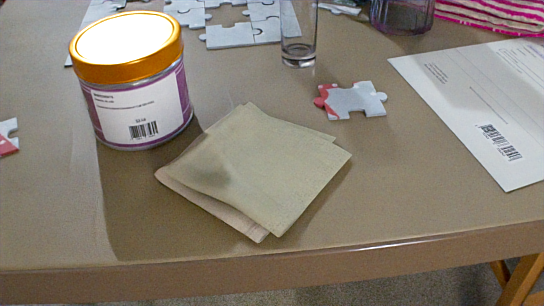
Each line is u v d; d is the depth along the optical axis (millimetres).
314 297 1121
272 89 496
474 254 376
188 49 561
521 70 524
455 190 388
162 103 412
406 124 452
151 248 350
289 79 510
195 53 554
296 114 465
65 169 413
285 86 500
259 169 398
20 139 446
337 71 520
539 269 759
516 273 800
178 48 404
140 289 356
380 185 394
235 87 500
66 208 379
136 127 413
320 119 459
